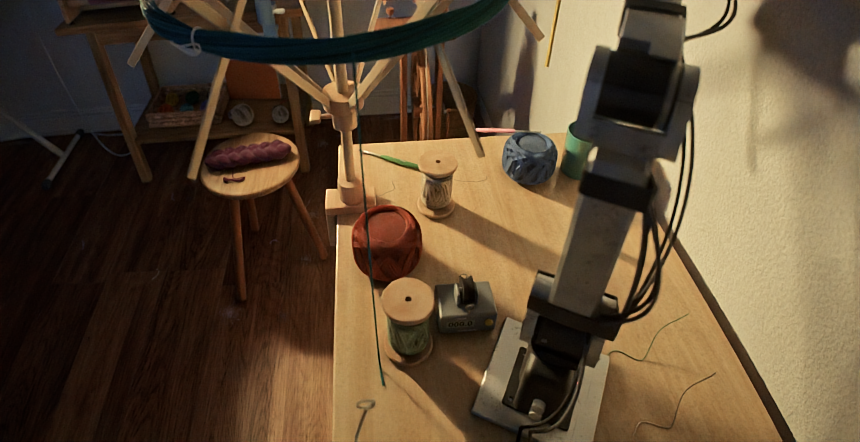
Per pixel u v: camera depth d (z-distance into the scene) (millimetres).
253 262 1819
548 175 957
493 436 617
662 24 425
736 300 728
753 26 658
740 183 711
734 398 637
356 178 907
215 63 2328
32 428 1334
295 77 672
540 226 893
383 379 679
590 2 1181
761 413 617
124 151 2350
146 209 2040
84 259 1833
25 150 2378
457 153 1059
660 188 934
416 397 659
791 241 613
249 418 1383
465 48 2379
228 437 1341
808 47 564
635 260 829
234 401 1421
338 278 811
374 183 989
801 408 590
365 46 484
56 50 2207
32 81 2289
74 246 1884
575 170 974
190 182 2167
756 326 683
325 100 760
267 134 1630
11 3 2046
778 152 630
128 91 2376
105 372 1482
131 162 2283
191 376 1479
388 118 2523
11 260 1826
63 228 1959
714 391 647
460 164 1031
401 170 1019
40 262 1820
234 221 1521
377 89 2477
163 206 2053
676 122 399
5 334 1573
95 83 2332
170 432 1347
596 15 1155
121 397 1422
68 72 2282
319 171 2211
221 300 1693
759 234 674
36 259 1832
